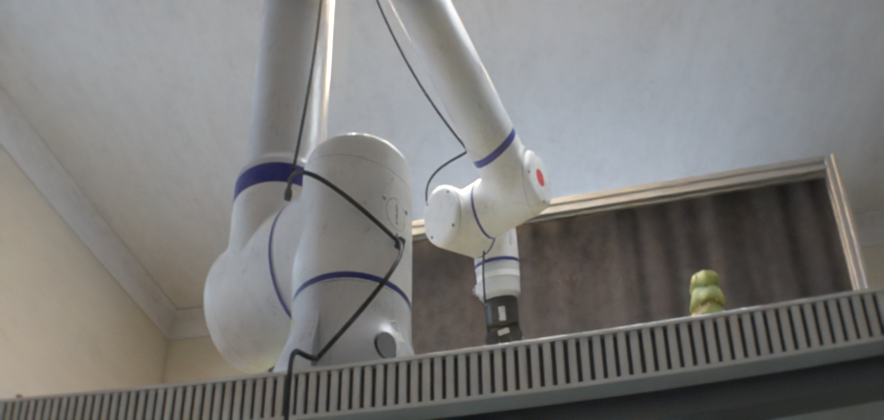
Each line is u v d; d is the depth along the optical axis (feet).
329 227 3.038
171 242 12.247
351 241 2.997
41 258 10.506
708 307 4.416
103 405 2.649
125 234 12.059
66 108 9.833
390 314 2.940
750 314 2.293
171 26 8.861
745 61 9.435
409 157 10.769
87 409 2.657
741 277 6.980
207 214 11.690
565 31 9.071
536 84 9.732
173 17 8.759
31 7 8.523
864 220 12.035
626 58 9.403
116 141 10.365
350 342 2.747
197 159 10.703
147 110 9.922
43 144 10.323
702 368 2.241
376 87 9.727
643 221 7.475
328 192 3.117
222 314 3.455
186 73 9.445
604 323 7.120
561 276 7.399
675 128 10.383
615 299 7.176
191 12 8.716
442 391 2.410
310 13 4.099
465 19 8.917
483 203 4.866
